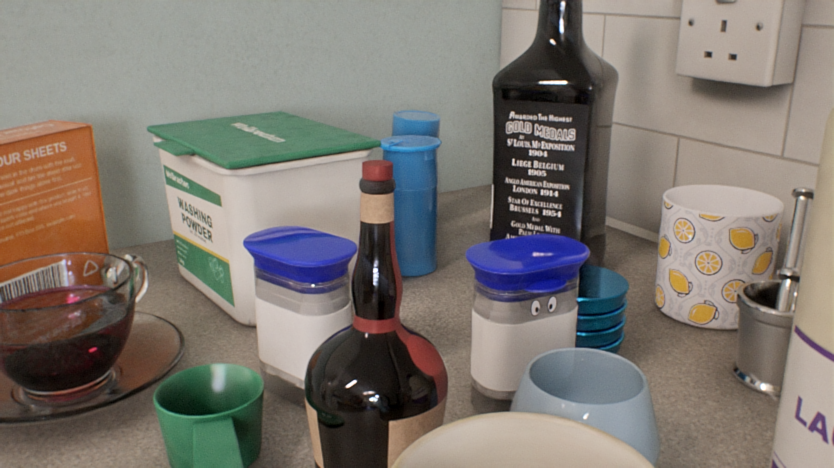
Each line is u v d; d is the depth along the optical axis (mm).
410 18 805
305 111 769
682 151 686
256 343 524
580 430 248
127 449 407
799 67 582
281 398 456
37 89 636
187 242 595
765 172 620
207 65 705
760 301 487
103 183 684
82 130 573
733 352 511
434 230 638
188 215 578
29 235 542
